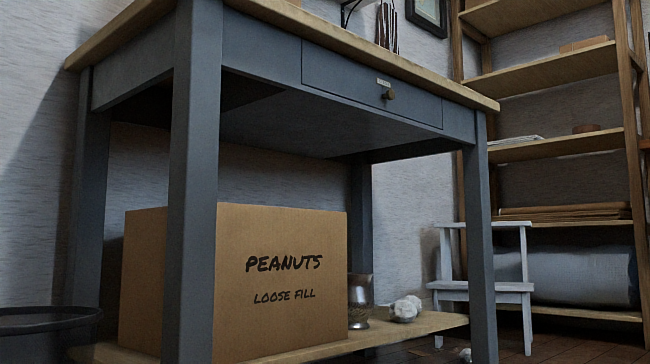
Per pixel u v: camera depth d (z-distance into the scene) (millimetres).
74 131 1184
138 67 952
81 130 1123
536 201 2576
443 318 1440
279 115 1158
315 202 1758
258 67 896
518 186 2653
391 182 2108
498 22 2626
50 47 1164
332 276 1109
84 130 1110
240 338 902
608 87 2385
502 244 2683
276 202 1625
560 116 2533
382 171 2069
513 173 2681
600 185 2365
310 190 1746
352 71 1095
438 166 2407
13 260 1064
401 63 1163
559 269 2125
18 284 1066
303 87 976
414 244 2184
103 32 999
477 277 1450
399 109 1215
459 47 2533
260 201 1576
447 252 2145
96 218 1107
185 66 792
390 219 2074
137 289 1026
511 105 2729
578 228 2317
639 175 1893
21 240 1079
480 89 2584
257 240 956
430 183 2336
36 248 1098
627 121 1941
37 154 1120
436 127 1339
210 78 805
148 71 917
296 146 1513
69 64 1142
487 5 2441
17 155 1090
